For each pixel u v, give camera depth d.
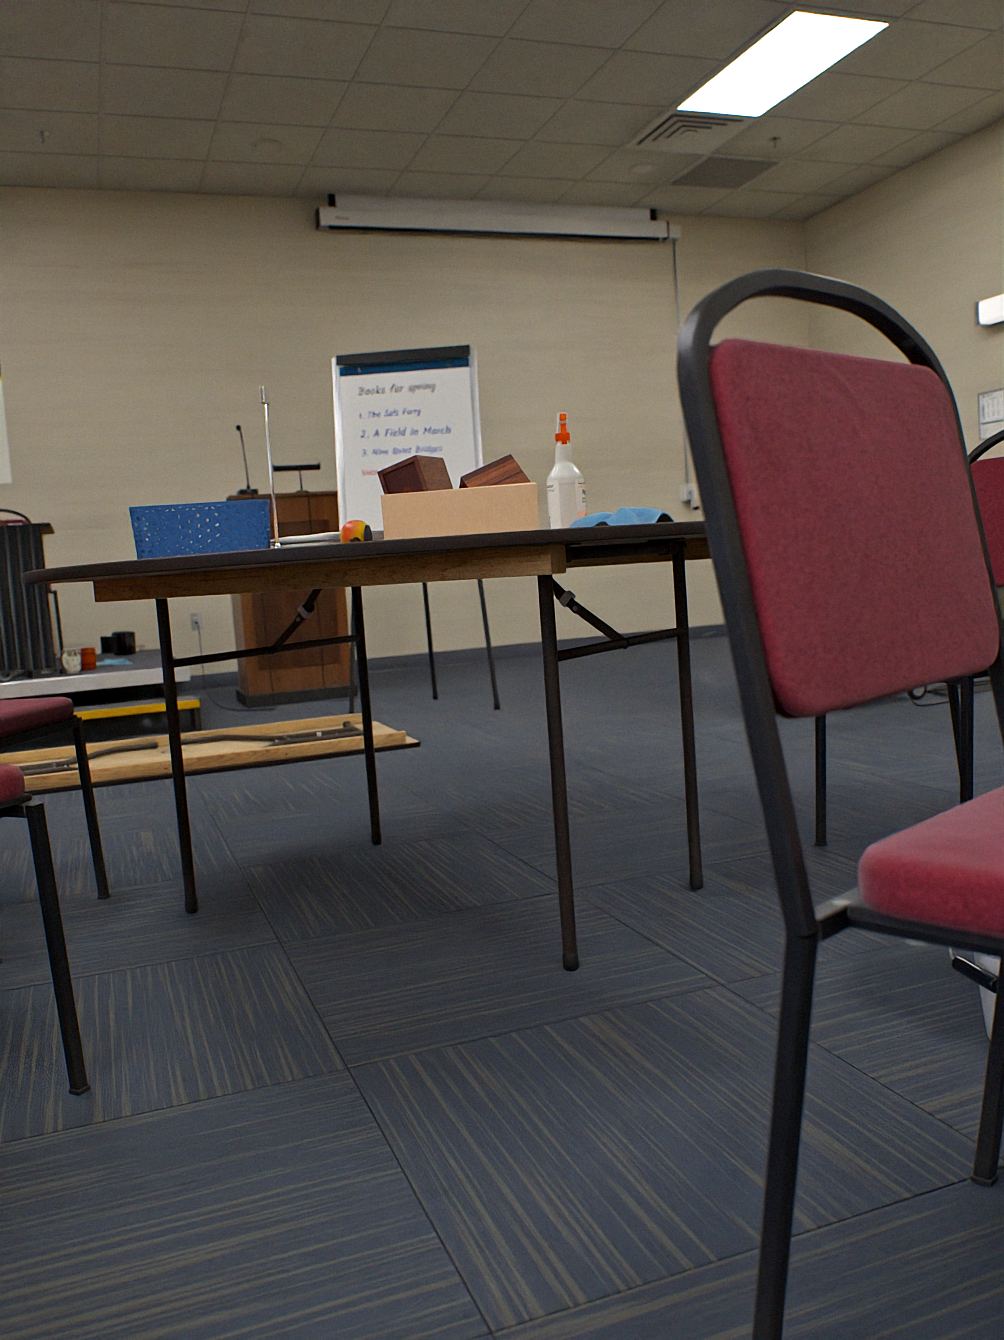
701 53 5.658
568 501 2.538
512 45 5.429
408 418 5.465
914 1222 1.133
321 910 2.344
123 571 1.670
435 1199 1.239
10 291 6.834
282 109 5.987
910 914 0.785
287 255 7.401
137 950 2.165
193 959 2.091
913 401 1.051
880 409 1.004
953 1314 0.993
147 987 1.960
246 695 6.135
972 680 2.158
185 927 2.290
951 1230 1.114
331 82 5.700
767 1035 1.596
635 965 1.906
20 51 5.110
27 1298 1.107
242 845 2.967
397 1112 1.445
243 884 2.586
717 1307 1.027
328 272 7.501
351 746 4.316
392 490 1.876
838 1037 1.572
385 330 7.659
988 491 2.610
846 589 0.914
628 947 1.995
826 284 0.992
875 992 1.718
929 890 0.771
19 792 1.511
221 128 6.179
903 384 1.045
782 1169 0.857
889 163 7.535
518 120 6.374
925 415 1.062
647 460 8.406
